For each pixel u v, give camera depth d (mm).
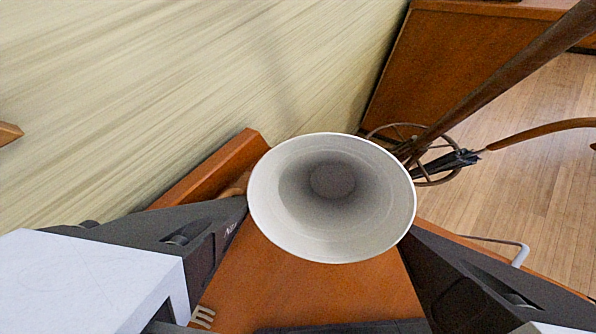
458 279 55
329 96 545
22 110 126
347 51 454
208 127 262
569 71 1411
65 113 143
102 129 167
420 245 74
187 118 227
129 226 54
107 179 198
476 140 1195
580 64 1435
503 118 1259
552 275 805
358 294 216
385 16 502
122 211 237
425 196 1047
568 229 886
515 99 1332
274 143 455
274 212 104
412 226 91
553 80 1383
